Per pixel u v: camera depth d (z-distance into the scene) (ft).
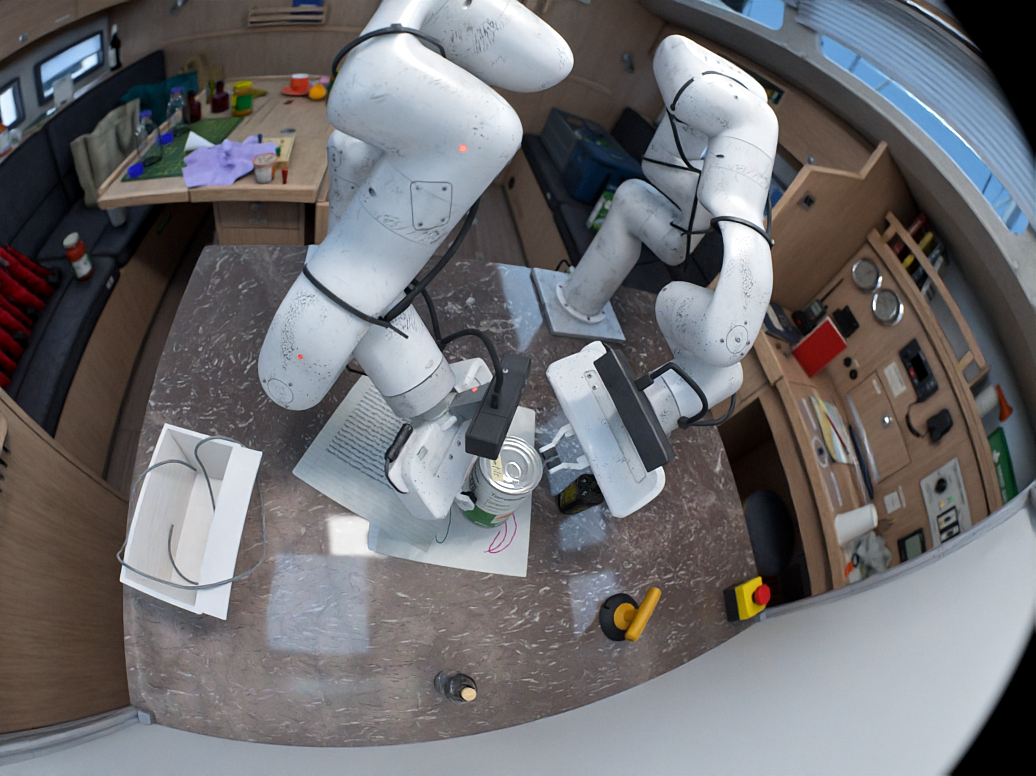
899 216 2.121
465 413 1.338
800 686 0.708
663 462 1.139
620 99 6.301
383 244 0.960
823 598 1.443
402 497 1.284
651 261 2.596
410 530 1.737
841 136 2.243
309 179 3.030
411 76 0.628
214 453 1.404
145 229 3.661
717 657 1.508
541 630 1.630
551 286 2.796
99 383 3.171
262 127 3.426
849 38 1.047
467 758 1.026
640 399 1.204
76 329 2.620
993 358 1.159
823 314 3.208
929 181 1.131
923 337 1.945
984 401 1.144
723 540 2.129
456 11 0.661
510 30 0.723
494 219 7.438
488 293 2.648
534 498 1.979
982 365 1.133
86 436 2.911
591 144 5.396
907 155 1.257
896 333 2.312
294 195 2.873
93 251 3.059
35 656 0.962
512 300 2.674
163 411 1.663
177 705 1.001
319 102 4.024
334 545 1.616
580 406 1.504
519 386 1.294
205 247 2.258
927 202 1.449
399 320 1.181
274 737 1.079
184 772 0.593
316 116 3.766
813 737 0.396
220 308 2.056
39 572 1.303
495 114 0.746
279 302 2.185
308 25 4.577
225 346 1.947
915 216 2.020
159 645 1.121
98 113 3.099
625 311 2.982
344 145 1.468
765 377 2.983
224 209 3.021
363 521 1.708
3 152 1.688
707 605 1.864
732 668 1.238
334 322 1.006
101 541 2.198
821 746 0.339
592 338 2.672
